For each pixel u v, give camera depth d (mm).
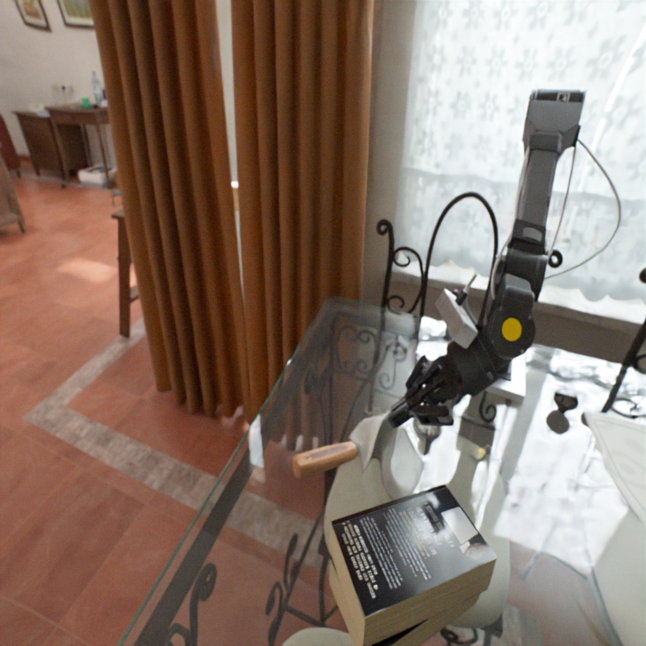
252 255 1373
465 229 1176
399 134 1158
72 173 5149
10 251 3238
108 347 2239
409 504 492
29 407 1861
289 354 1439
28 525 1408
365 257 1355
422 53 1028
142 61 1211
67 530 1394
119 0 1179
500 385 782
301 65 1032
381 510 485
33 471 1584
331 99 1047
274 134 1174
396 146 1174
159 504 1489
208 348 1682
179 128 1304
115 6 1180
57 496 1499
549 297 1134
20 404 1875
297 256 1347
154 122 1294
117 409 1867
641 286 1118
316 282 1384
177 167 1325
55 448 1677
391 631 410
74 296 2675
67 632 1158
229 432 1765
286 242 1254
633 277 1044
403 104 1122
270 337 1457
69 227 3656
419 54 1056
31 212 3981
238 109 1173
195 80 1216
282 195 1196
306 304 1327
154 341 1797
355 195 1143
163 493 1526
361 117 1057
